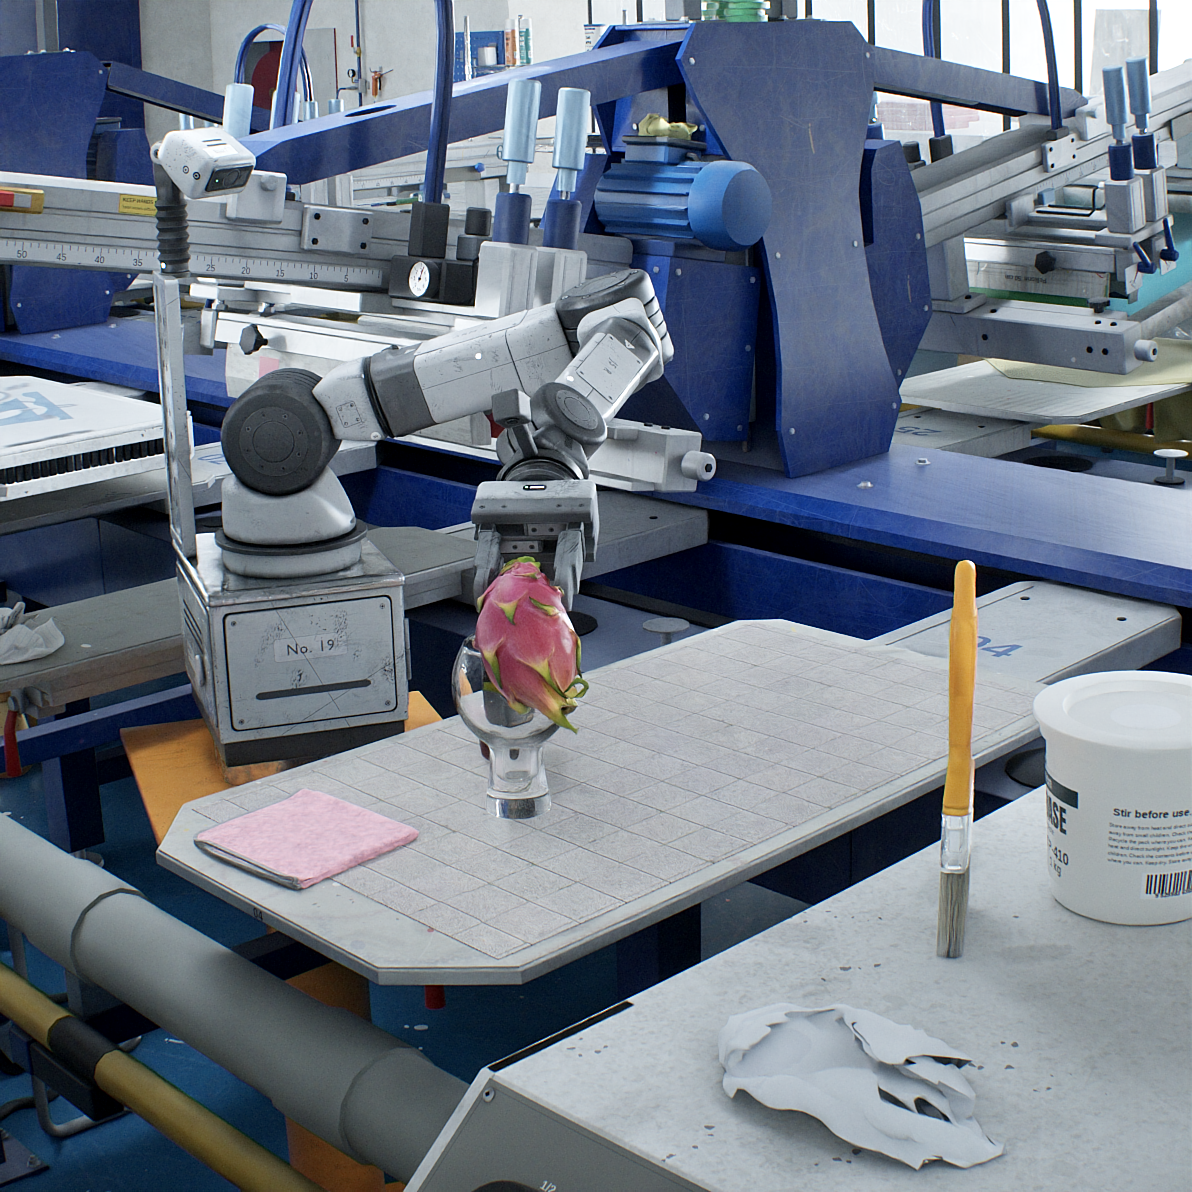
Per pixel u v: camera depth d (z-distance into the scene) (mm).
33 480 2731
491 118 2530
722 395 2789
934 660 2060
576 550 1497
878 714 1902
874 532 2611
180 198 2067
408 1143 1434
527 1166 974
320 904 1519
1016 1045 1028
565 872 1567
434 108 2363
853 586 2666
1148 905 1152
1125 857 1148
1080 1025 1044
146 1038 2993
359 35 11377
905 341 3074
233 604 1960
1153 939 1140
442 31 2349
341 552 2025
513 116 2231
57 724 2707
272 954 2006
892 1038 994
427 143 2462
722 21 2822
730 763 1791
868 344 2926
